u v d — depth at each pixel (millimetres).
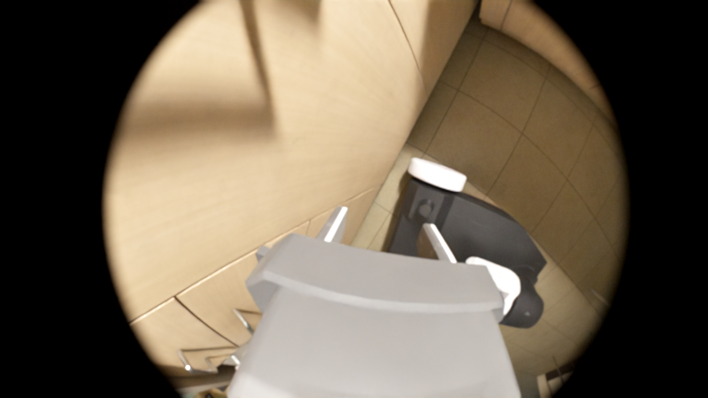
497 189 519
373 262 57
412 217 494
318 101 144
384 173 548
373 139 316
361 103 206
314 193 252
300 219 258
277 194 178
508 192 499
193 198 81
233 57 51
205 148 74
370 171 417
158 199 52
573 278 367
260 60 68
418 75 285
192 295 101
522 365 592
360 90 184
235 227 139
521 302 285
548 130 336
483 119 465
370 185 491
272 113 110
